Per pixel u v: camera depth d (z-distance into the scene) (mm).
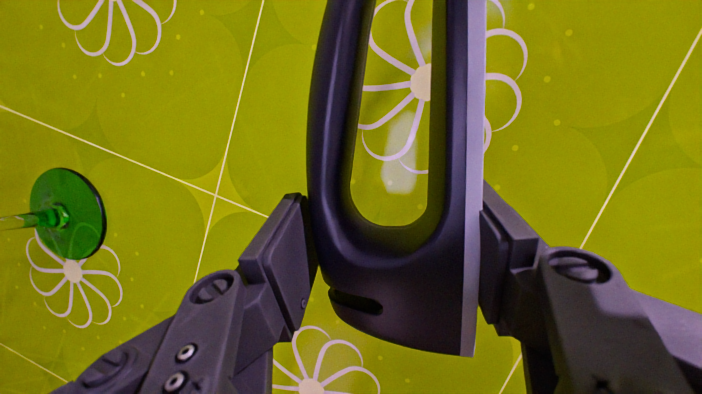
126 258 200
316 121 80
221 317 50
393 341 85
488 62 137
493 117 140
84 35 181
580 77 130
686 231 130
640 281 137
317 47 80
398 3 141
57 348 229
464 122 65
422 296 77
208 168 176
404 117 148
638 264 136
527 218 143
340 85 77
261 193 171
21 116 201
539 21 130
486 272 67
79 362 226
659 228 132
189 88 171
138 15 171
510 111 138
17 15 189
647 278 136
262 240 68
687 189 128
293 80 157
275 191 169
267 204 172
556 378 52
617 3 123
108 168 192
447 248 72
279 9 153
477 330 157
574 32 128
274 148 165
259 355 65
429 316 78
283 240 73
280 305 71
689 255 131
